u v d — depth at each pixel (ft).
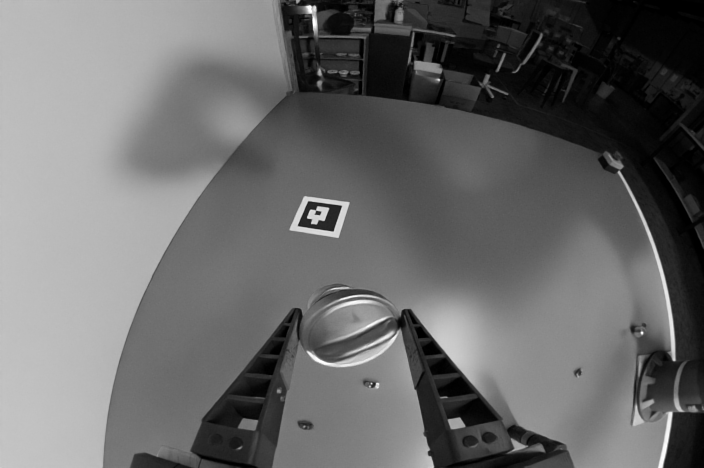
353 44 4.865
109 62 0.586
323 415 0.985
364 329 0.363
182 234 1.494
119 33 0.528
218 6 0.959
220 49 1.241
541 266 1.423
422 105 2.392
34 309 0.515
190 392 0.986
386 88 6.147
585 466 0.663
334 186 1.718
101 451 0.614
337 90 4.226
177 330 1.163
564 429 0.855
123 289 1.088
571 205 1.722
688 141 6.722
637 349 1.057
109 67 0.603
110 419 0.785
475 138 2.104
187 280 1.326
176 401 0.945
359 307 0.360
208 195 1.672
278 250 1.451
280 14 1.541
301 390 1.050
